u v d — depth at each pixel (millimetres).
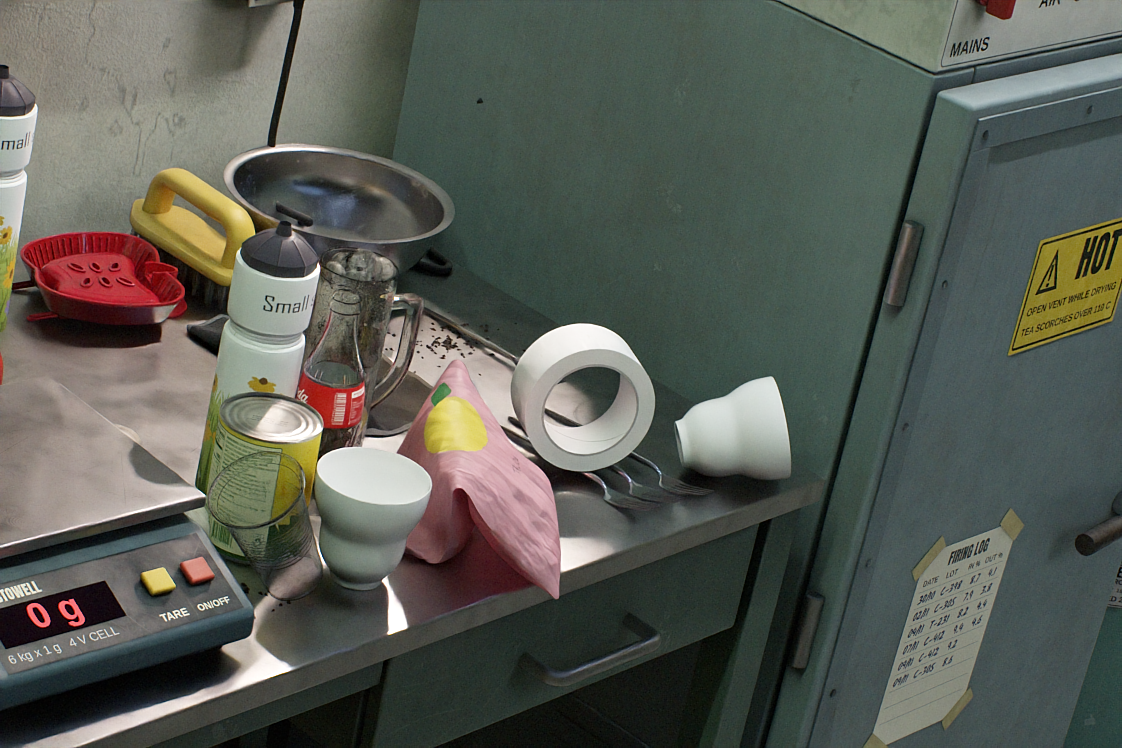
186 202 2631
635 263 2544
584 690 2693
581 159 2564
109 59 2485
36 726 1831
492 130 2634
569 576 2152
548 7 2556
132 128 2541
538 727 2746
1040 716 2876
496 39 2608
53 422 2023
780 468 2305
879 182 2341
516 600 2114
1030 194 2394
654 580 2268
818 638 2481
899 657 2587
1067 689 2896
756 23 2397
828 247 2390
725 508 2291
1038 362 2537
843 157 2361
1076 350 2582
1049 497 2673
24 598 1857
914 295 2338
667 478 2312
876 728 2615
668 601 2297
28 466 1959
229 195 2669
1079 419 2648
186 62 2554
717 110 2444
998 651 2737
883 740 2637
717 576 2337
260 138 2667
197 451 2205
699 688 2452
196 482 2148
